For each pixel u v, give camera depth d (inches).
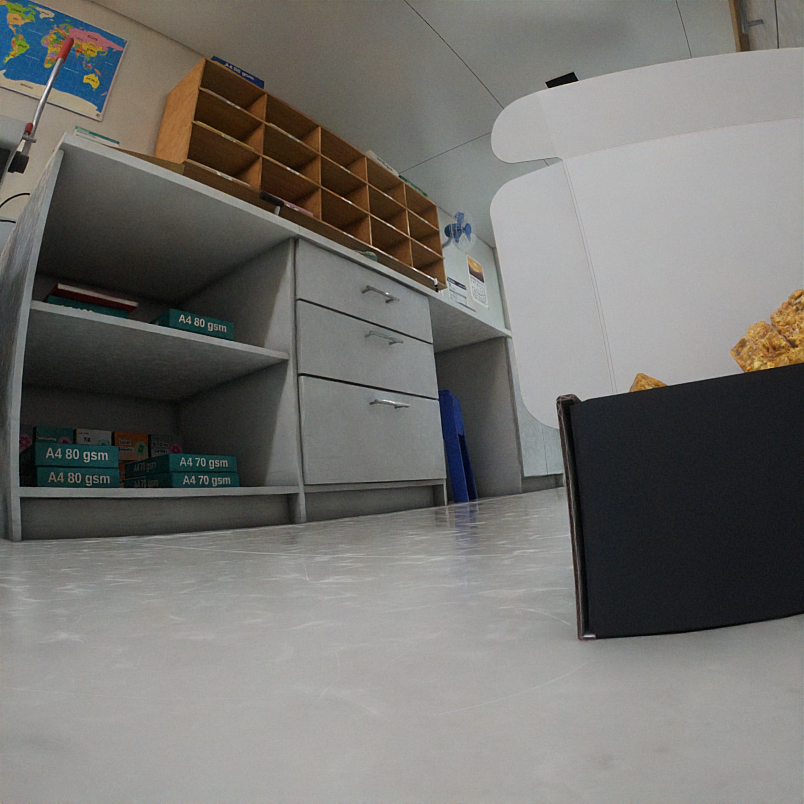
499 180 136.71
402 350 69.49
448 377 109.00
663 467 5.33
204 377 56.15
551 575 10.09
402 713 4.07
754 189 12.20
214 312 63.13
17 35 44.14
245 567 15.68
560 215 14.91
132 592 10.66
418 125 110.33
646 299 13.84
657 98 13.31
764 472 4.76
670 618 5.05
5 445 29.05
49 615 7.48
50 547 23.17
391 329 68.45
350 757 3.24
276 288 55.73
